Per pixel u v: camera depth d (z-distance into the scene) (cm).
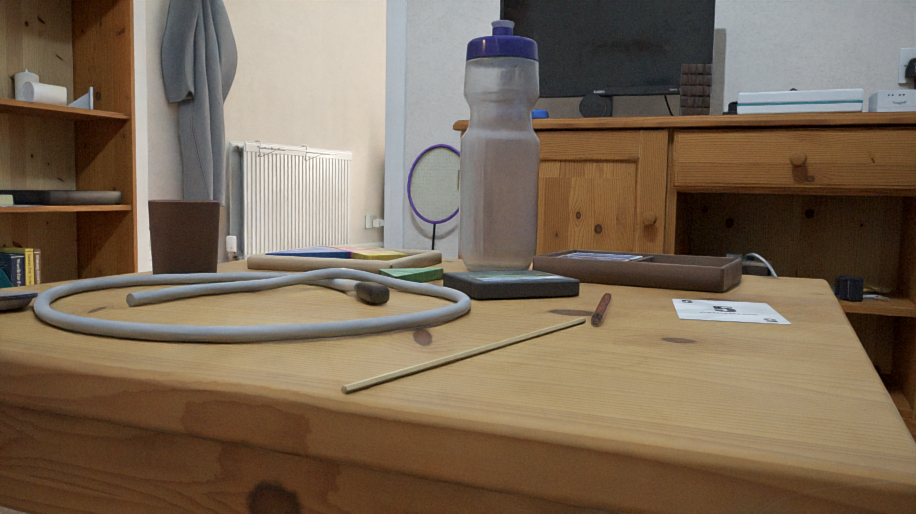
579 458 24.0
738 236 204.1
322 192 432.9
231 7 374.1
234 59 356.7
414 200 243.6
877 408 27.4
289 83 420.8
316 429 27.7
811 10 196.3
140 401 30.9
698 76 174.3
